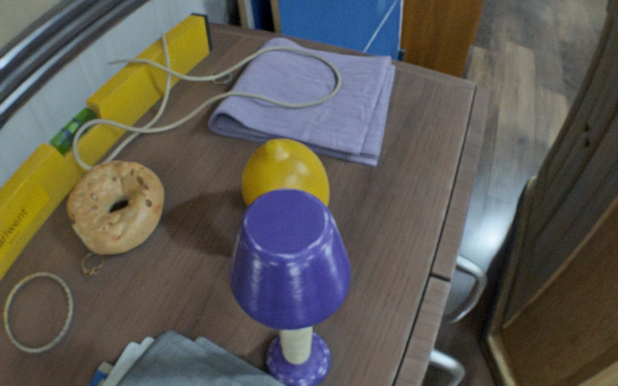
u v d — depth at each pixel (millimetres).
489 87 1857
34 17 328
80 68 419
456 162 377
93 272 297
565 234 815
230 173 368
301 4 647
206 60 480
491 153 1584
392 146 389
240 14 617
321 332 279
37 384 241
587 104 940
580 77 1975
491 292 1214
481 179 1499
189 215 340
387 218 339
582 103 999
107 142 383
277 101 400
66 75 402
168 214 340
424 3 1418
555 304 789
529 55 2070
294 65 446
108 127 377
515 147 1608
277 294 135
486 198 1443
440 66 1591
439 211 343
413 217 339
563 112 1768
